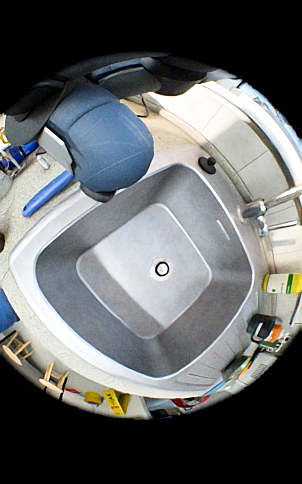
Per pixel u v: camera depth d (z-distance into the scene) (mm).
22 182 133
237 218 220
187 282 348
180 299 333
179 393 98
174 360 169
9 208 120
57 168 154
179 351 190
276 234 188
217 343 156
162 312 314
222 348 162
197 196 257
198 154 231
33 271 120
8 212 118
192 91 115
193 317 278
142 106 250
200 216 287
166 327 304
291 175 69
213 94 90
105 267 306
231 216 215
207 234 302
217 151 222
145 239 343
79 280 271
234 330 178
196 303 324
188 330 244
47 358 531
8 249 110
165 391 101
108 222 248
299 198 71
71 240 185
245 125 104
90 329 154
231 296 243
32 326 96
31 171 140
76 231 174
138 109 238
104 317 234
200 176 216
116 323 256
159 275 333
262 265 229
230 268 287
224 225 238
